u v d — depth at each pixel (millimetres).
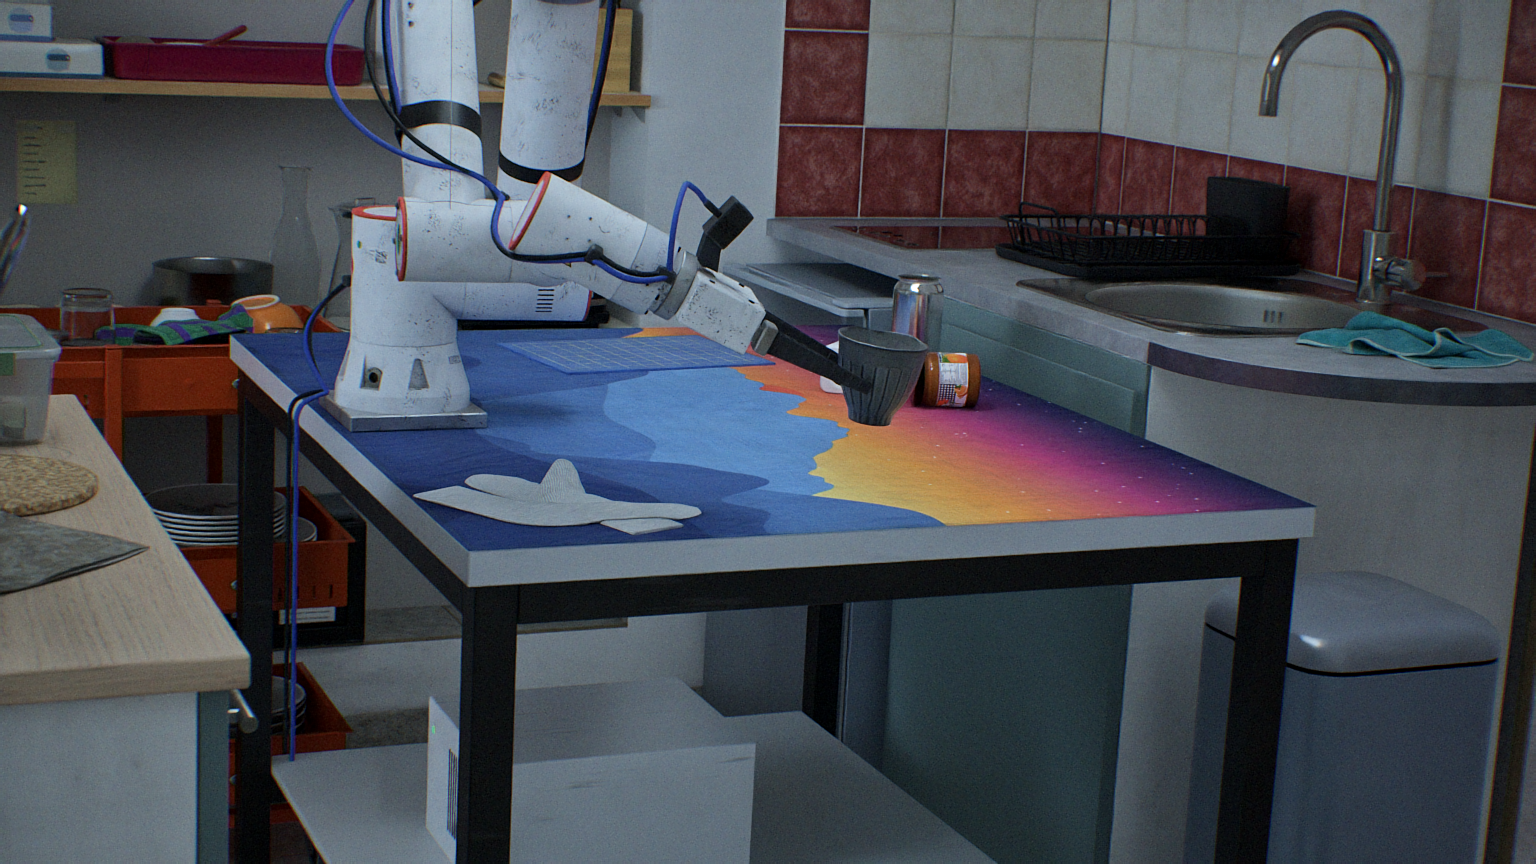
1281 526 2431
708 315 2145
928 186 4124
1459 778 2777
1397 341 2919
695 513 2261
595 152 4071
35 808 1408
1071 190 4238
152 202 3796
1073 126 4212
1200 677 2879
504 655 2136
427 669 3953
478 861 2168
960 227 4007
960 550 2288
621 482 2385
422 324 2575
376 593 4080
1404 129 3461
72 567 1572
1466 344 2946
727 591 2210
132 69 3571
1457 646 2737
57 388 3177
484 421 2606
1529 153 3221
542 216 2124
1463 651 2740
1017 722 3233
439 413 2588
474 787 2151
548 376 2935
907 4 4037
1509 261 3264
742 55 3947
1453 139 3362
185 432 3893
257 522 3131
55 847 1418
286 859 3492
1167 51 4028
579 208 2136
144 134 3770
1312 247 3673
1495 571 3221
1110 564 2371
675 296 2163
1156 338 2951
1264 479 3038
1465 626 2750
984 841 3332
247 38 3802
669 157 3933
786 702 3765
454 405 2605
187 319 3460
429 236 2200
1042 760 3173
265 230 3876
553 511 2234
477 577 2099
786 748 3386
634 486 2371
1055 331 3144
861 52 4022
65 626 1464
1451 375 2790
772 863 2960
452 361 2610
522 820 2770
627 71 3905
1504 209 3270
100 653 1414
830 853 3002
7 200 3709
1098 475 2535
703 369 3040
